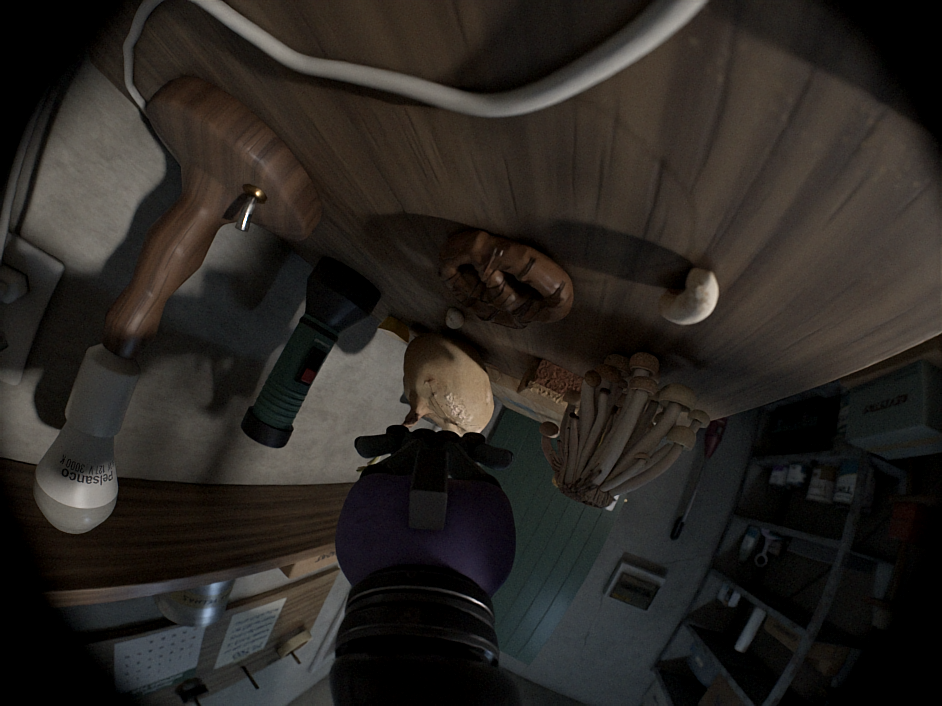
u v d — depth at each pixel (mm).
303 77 72
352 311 283
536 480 1504
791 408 1224
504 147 76
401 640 63
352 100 78
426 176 104
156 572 133
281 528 315
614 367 156
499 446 1629
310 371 266
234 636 337
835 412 964
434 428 903
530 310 146
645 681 1050
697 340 114
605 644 1231
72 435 82
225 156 101
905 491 471
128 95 99
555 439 1561
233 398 311
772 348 88
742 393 130
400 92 64
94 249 132
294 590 489
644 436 130
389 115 80
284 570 304
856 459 647
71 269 118
